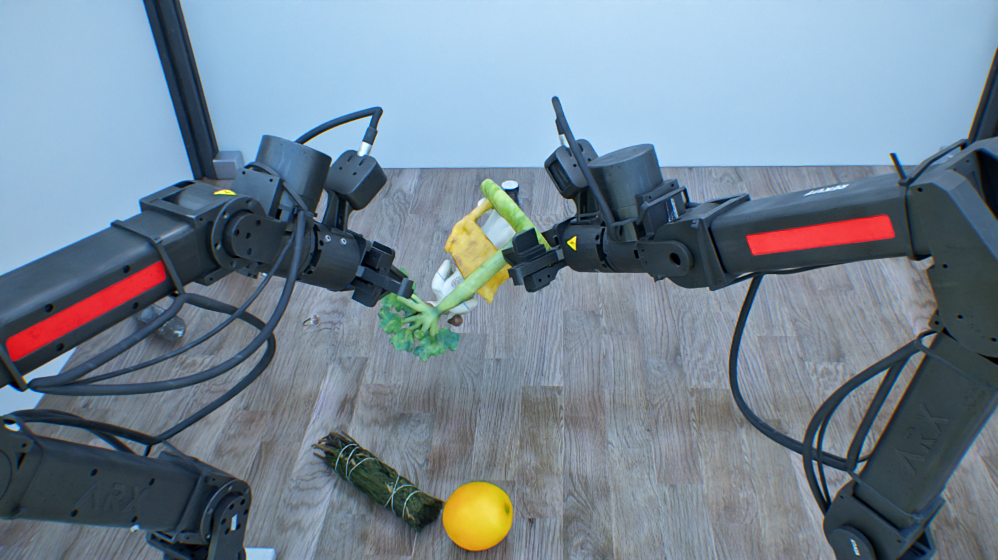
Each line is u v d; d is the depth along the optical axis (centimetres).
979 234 50.7
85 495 61.3
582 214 82.3
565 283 120.6
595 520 87.7
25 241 102.4
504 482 92.1
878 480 66.8
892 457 64.8
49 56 107.1
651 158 76.1
